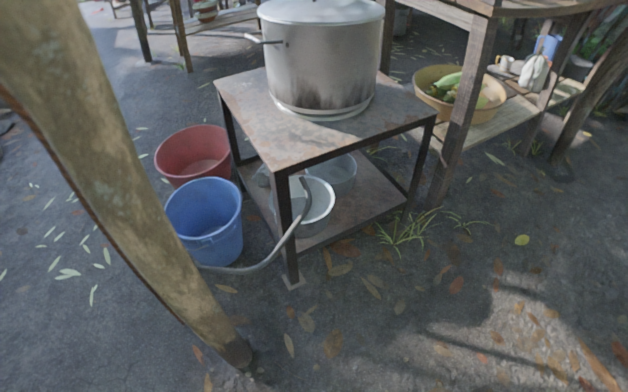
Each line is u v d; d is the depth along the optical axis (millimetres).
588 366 724
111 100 250
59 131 215
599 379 702
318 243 900
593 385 694
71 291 917
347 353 829
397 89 859
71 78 198
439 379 748
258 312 921
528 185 1289
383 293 963
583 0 810
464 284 967
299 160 646
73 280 950
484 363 764
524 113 1184
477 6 623
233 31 2735
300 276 1008
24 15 161
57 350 770
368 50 644
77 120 218
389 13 980
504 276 973
